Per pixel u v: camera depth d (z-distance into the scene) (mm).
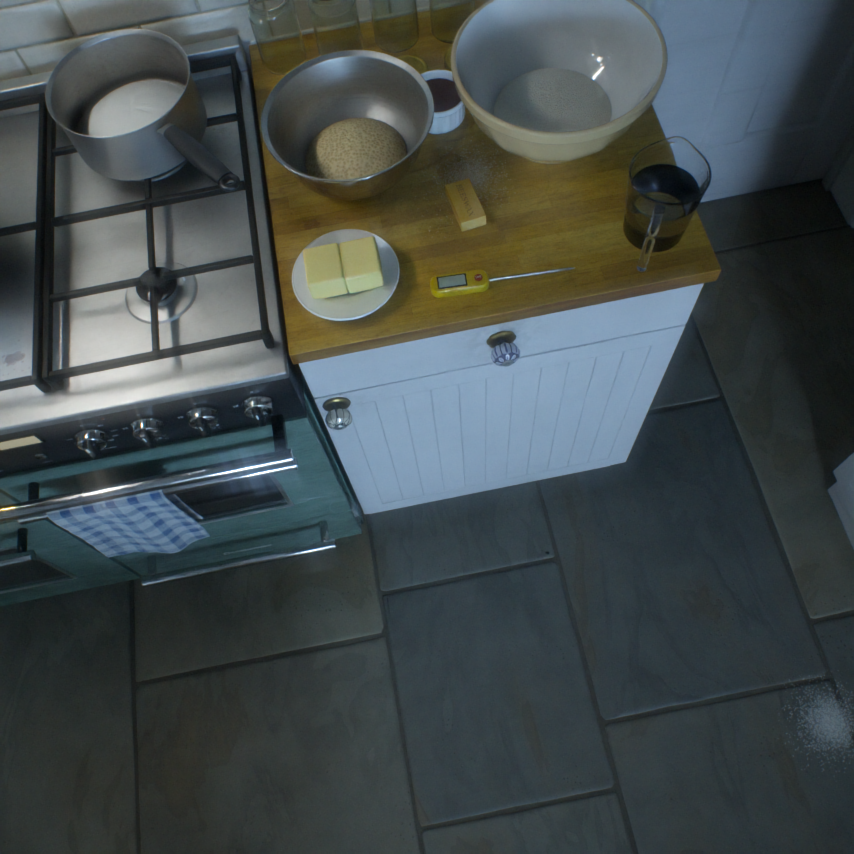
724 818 1604
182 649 1826
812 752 1641
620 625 1775
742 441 1935
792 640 1735
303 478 1423
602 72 1178
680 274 1077
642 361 1331
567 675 1739
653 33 1088
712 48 1750
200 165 1041
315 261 1070
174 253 1169
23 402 1083
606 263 1094
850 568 1788
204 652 1819
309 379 1179
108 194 1226
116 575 1718
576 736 1687
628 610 1787
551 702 1719
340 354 1092
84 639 1852
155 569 1633
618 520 1874
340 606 1839
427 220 1147
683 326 1245
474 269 1106
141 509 1251
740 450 1924
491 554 1863
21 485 1241
